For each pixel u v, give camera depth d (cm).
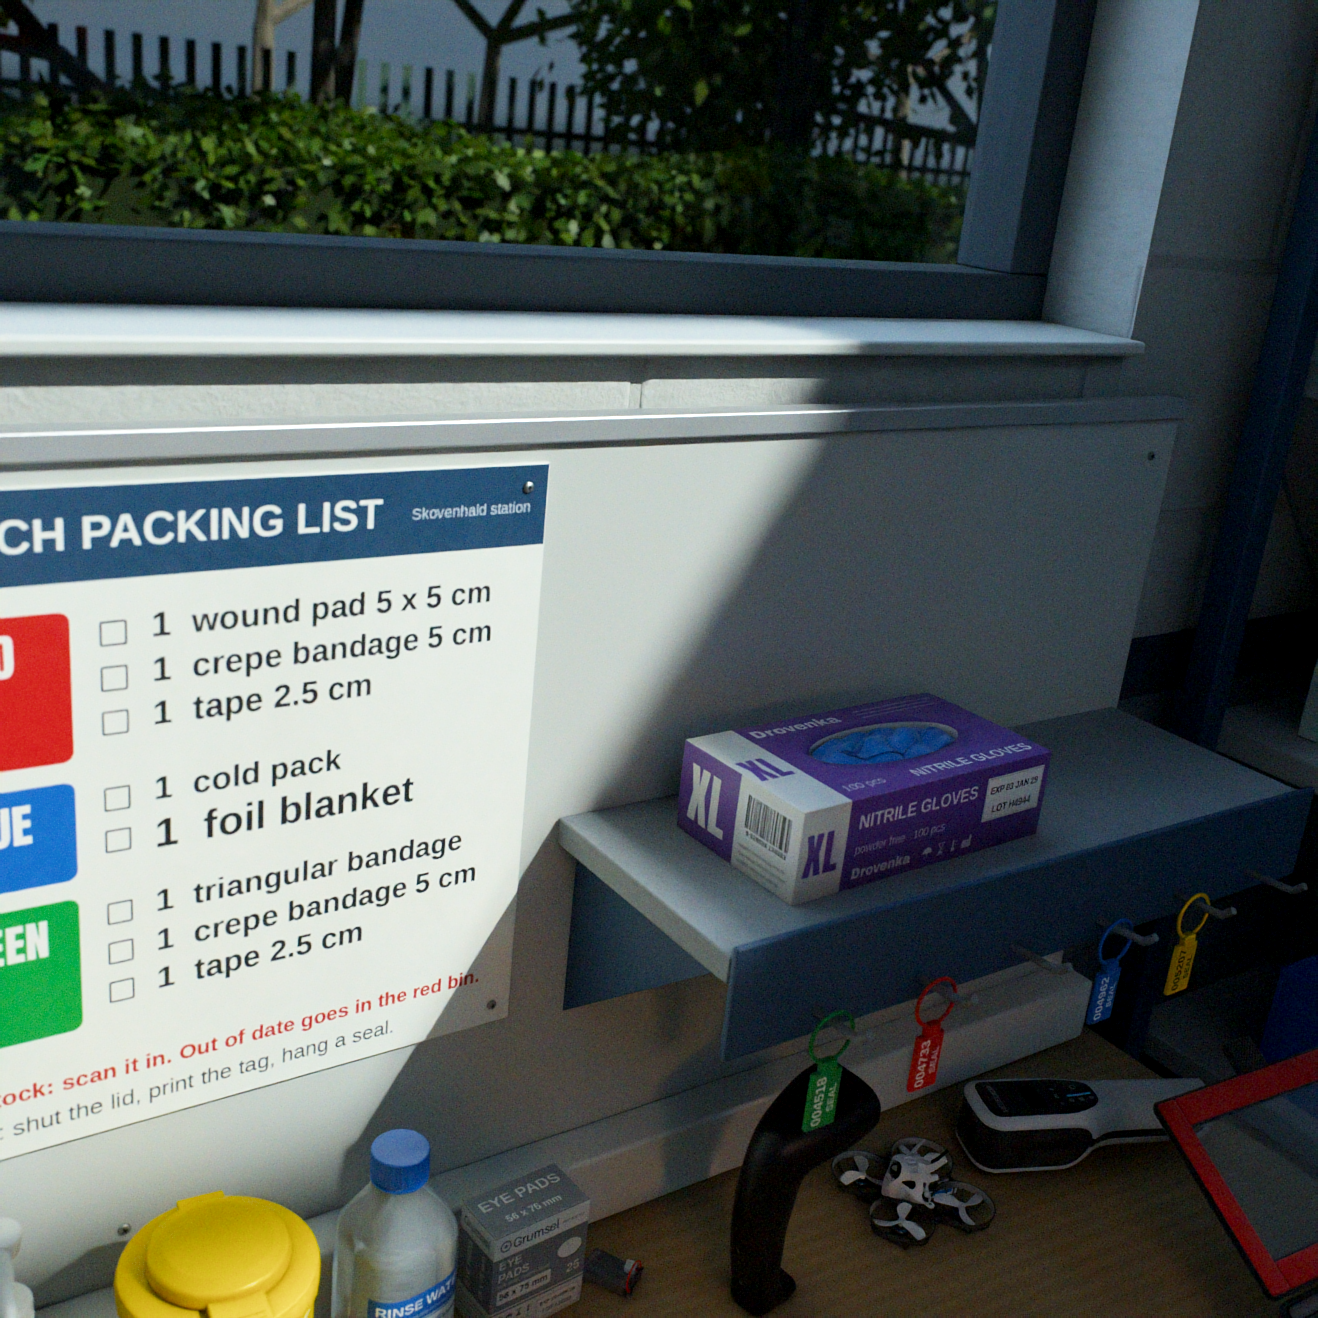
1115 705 135.9
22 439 74.4
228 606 83.7
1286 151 129.4
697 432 98.0
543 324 98.0
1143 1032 153.3
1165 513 137.1
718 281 112.3
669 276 109.7
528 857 102.7
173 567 81.2
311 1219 101.9
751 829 96.4
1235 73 122.4
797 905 94.4
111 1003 87.8
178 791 85.7
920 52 925.8
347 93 743.3
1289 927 177.5
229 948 91.1
